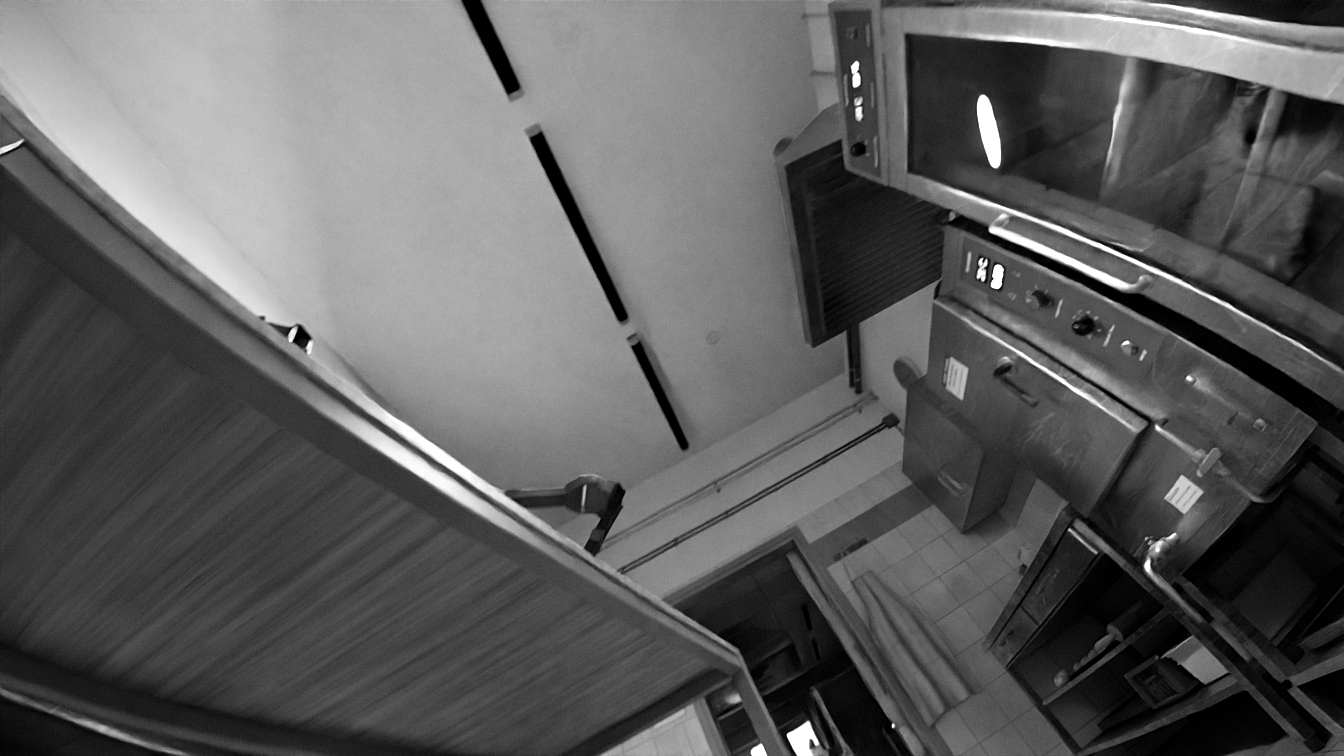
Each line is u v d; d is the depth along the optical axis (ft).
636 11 6.933
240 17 5.314
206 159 6.064
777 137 8.907
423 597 1.476
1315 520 3.498
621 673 2.333
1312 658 2.434
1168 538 3.188
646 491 13.214
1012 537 9.169
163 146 5.753
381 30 6.009
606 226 8.821
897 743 25.082
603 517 3.272
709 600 19.383
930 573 9.303
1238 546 3.736
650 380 11.076
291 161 6.507
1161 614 4.000
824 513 11.008
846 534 10.485
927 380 5.394
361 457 1.000
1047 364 3.693
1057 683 6.560
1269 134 1.832
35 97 3.973
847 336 11.986
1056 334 3.584
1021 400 4.084
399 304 8.318
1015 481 8.602
